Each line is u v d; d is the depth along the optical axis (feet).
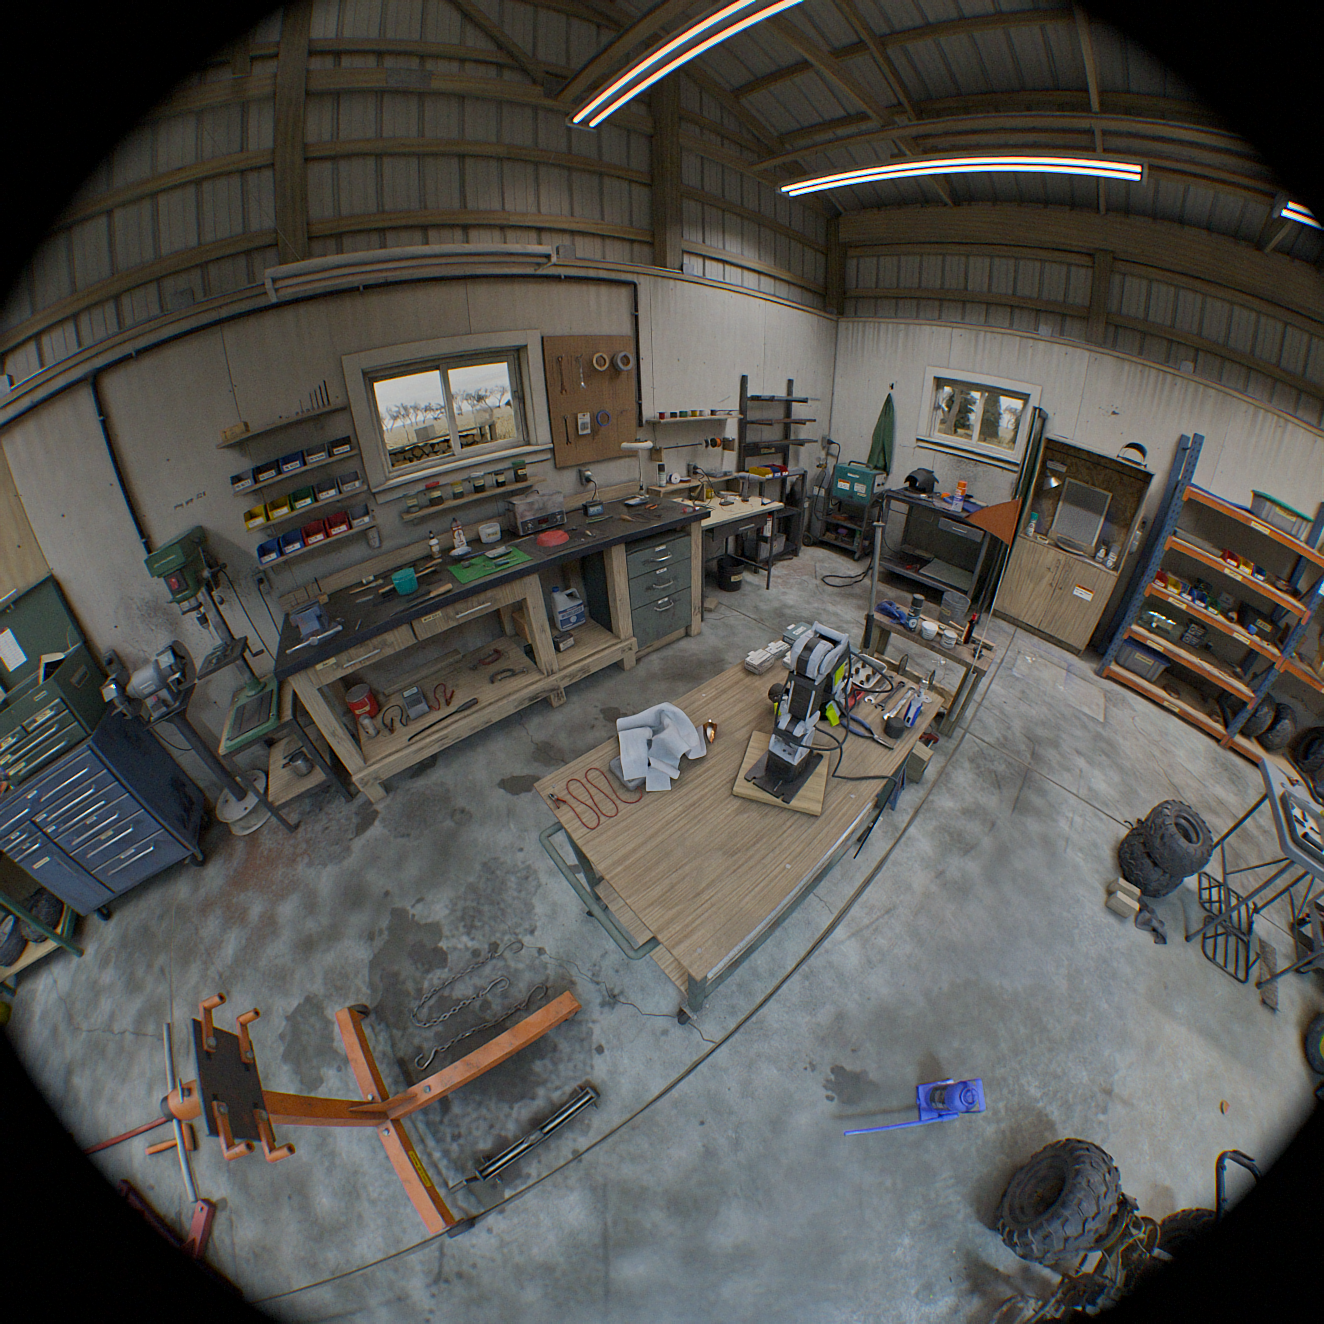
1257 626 4.573
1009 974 3.572
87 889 2.385
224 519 4.121
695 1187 2.228
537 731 7.377
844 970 4.026
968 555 11.631
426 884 4.867
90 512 2.371
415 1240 1.375
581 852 3.824
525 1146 2.399
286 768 5.469
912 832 5.477
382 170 3.179
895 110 4.334
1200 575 6.162
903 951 4.106
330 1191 1.495
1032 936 3.879
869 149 6.054
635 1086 3.092
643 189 5.995
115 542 2.843
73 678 2.366
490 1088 2.919
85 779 2.422
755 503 10.280
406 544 6.555
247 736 4.152
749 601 11.187
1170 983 2.644
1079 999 3.027
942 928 4.255
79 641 2.664
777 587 11.872
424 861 5.154
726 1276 1.448
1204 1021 1.993
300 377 4.053
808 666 2.577
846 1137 2.509
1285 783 2.296
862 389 11.747
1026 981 3.437
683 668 8.836
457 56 2.250
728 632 9.944
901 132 3.938
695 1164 2.424
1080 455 7.498
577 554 6.573
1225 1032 1.696
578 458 8.036
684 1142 2.614
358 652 4.837
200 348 2.739
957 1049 3.025
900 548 12.908
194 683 4.342
